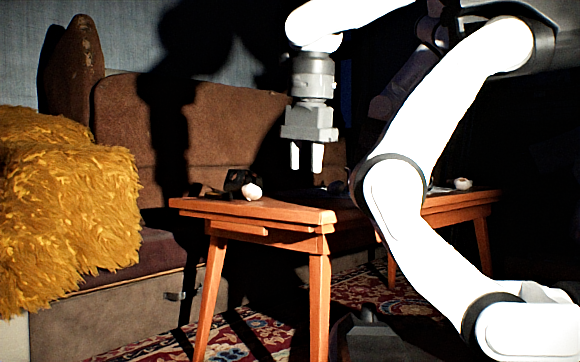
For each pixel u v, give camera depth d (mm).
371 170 862
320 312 1062
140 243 1431
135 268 1414
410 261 886
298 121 849
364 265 2662
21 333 1154
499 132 3067
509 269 1959
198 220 1821
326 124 839
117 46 2287
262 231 1094
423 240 866
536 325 847
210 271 1359
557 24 855
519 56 837
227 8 2849
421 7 3942
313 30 776
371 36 4238
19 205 1101
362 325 1098
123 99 1594
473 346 888
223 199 1291
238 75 2937
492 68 848
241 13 2944
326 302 1078
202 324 1361
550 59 883
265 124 2058
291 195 1395
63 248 1143
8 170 1162
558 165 2611
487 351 863
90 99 1614
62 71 1719
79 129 1520
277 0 3211
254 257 1848
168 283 1528
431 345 1082
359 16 767
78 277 1169
